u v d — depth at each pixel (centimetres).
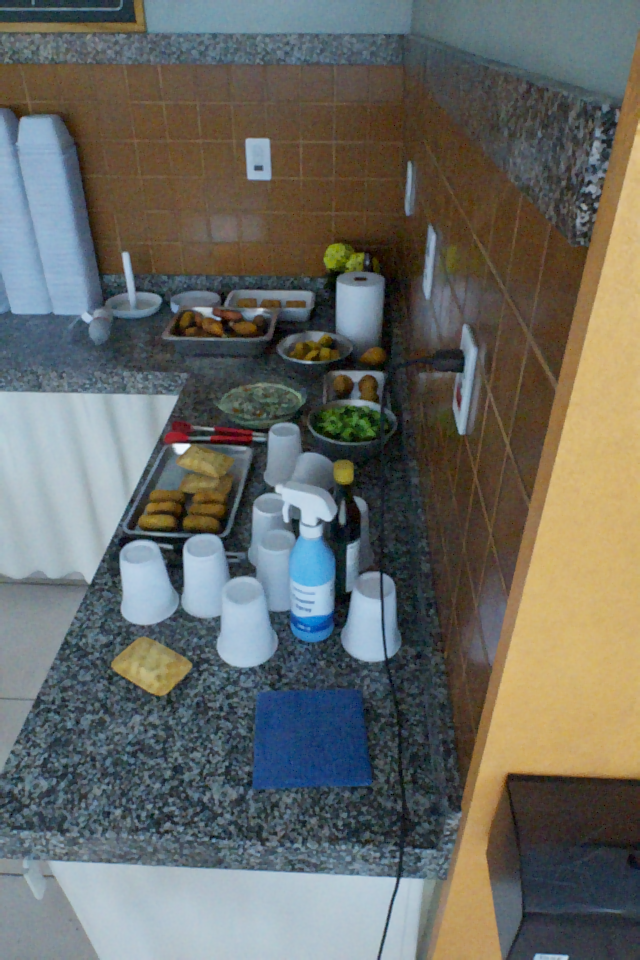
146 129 207.0
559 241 46.9
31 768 89.2
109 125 206.9
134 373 189.5
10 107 205.2
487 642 66.4
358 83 197.3
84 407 205.2
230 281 231.6
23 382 192.8
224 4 188.2
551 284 48.5
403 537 128.9
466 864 77.9
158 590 117.0
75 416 206.9
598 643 55.3
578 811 63.0
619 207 35.7
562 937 60.2
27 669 220.7
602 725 61.6
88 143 210.1
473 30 87.3
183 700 98.1
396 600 115.0
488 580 66.7
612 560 50.1
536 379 51.7
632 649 55.6
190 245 227.0
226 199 217.9
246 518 133.8
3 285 224.1
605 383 41.7
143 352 200.0
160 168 213.4
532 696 59.7
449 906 84.3
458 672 82.2
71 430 207.3
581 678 58.0
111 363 193.6
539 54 55.5
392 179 212.1
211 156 210.6
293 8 188.0
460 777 78.7
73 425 207.4
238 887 96.8
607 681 58.0
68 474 214.5
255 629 109.5
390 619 111.4
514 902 61.2
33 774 88.5
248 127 205.4
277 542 127.7
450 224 99.0
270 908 100.3
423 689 99.8
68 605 244.7
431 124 127.0
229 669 102.8
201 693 99.1
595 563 50.3
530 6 58.8
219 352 197.0
